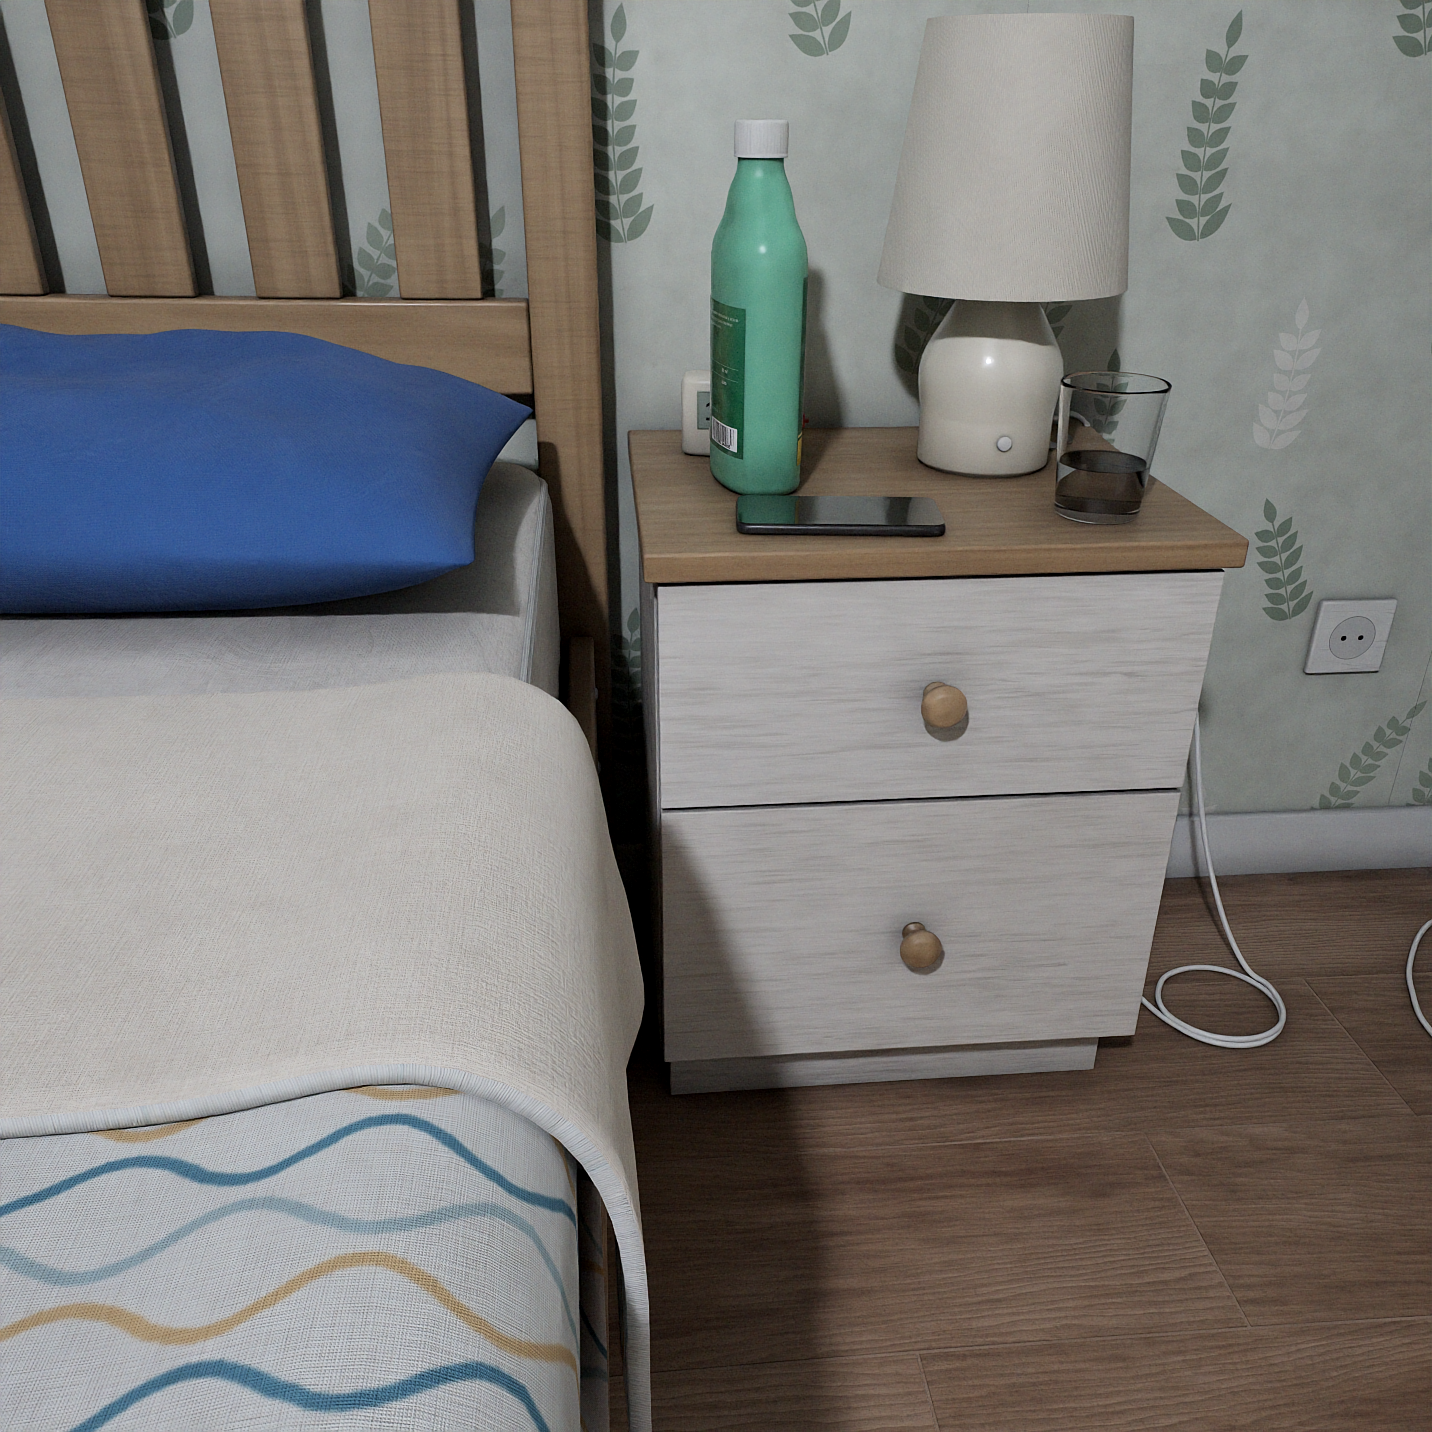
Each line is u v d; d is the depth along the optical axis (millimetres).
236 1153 372
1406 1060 1214
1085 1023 1102
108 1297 332
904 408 1219
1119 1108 1149
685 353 1175
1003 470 1043
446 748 577
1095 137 917
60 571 720
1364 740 1443
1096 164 924
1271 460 1282
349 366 867
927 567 891
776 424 961
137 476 715
